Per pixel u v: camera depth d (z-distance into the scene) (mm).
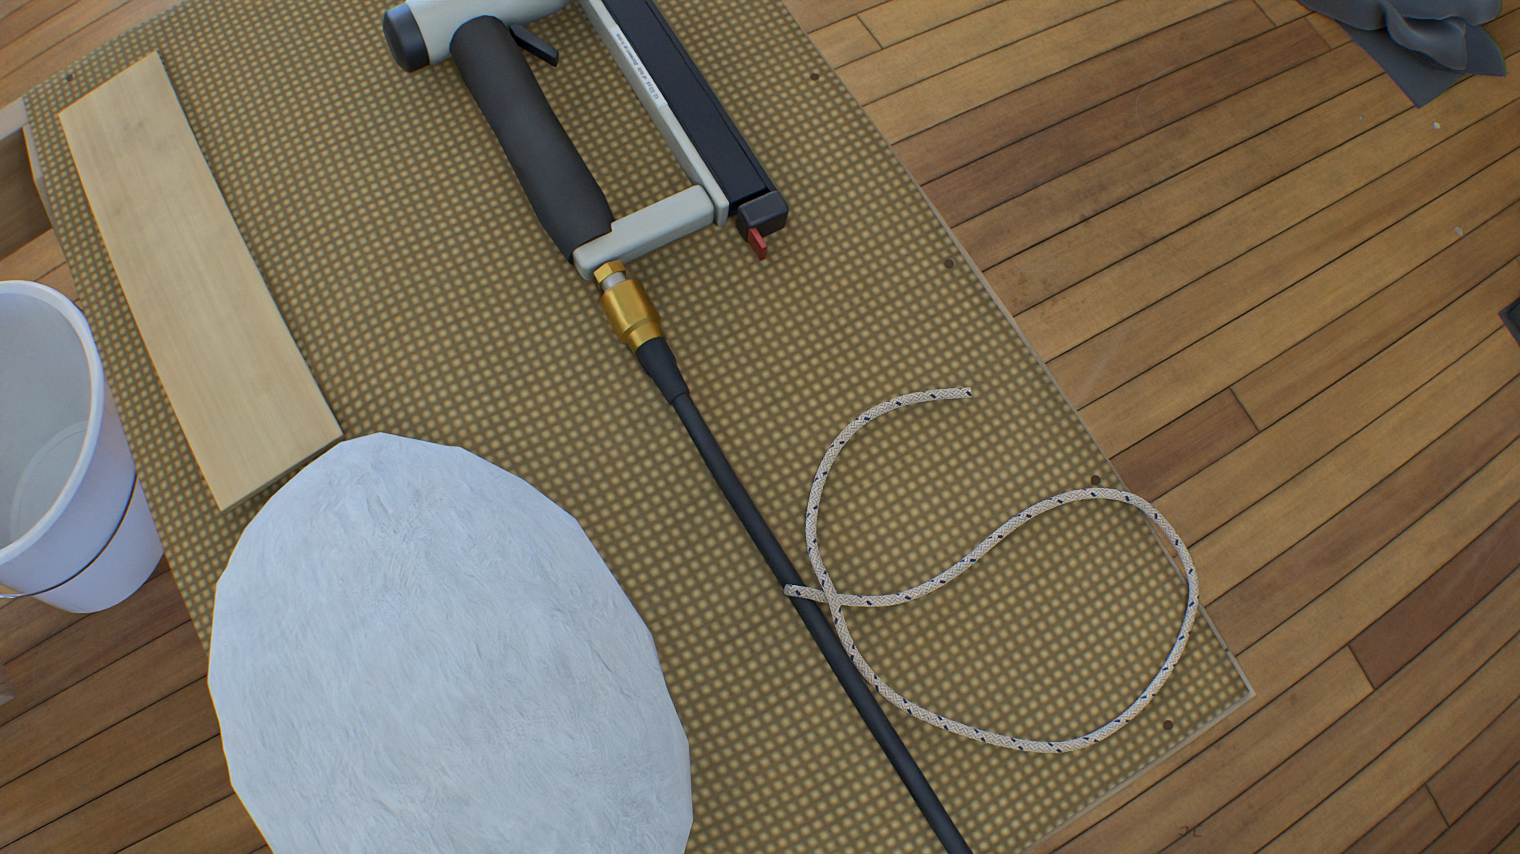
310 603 490
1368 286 1395
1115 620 617
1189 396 1335
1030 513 630
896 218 690
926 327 668
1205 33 1514
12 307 1065
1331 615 1255
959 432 649
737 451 640
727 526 627
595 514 624
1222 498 1296
